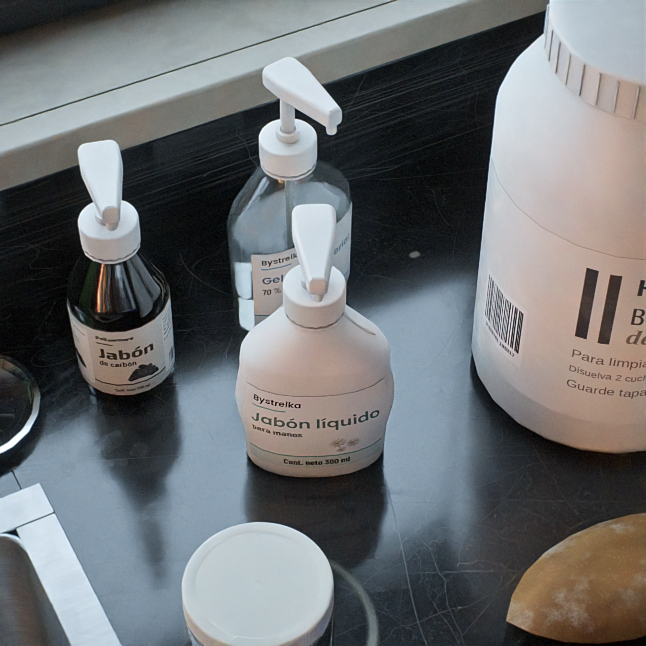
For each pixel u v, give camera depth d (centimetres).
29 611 93.3
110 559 88.0
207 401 95.6
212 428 94.2
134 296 91.1
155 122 95.0
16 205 94.7
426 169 109.6
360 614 85.6
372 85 102.2
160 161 97.9
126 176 97.3
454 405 95.4
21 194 94.3
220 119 97.9
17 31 98.8
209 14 100.0
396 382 96.6
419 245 104.6
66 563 87.5
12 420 94.3
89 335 91.2
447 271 103.0
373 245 104.6
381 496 90.9
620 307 83.2
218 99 96.2
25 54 97.2
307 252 78.0
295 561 76.8
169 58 97.0
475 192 108.0
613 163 78.1
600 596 83.4
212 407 95.3
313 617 74.7
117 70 96.2
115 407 95.3
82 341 92.2
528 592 84.3
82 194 96.6
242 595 75.5
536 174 80.5
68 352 98.2
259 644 73.7
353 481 91.6
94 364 93.1
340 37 98.4
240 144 100.2
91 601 85.9
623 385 87.6
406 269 103.1
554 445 93.4
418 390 96.2
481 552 88.3
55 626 87.2
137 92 94.7
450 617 85.5
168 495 90.9
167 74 95.9
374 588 86.7
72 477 91.7
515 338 89.2
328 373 85.0
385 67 101.7
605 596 83.4
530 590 84.4
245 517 89.9
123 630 84.9
